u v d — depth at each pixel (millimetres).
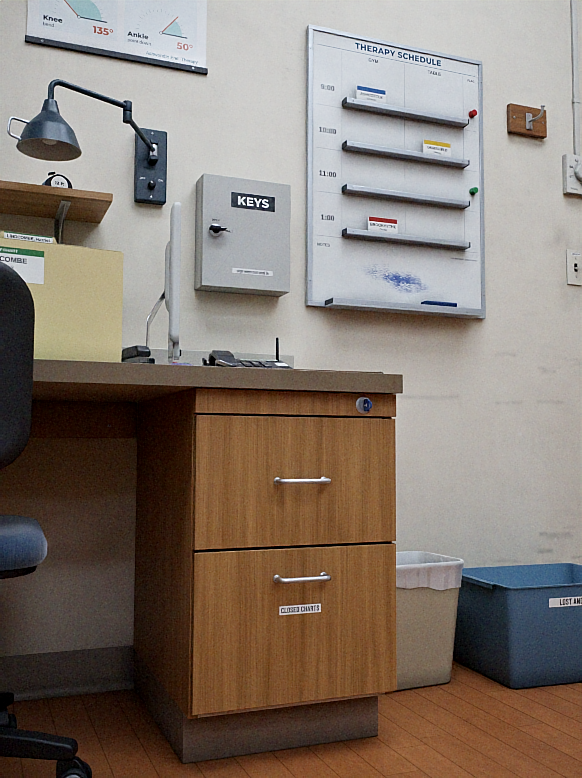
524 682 1964
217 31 2159
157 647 1699
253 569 1487
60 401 1923
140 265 2039
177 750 1527
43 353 1462
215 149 2135
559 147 2567
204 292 2097
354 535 1567
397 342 2300
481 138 2432
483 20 2489
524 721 1731
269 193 2099
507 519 2399
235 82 2169
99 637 1941
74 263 1499
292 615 1509
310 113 2224
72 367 1366
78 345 1493
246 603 1477
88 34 2026
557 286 2527
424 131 2362
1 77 1944
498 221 2459
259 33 2205
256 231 2079
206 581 1452
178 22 2117
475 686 1983
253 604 1482
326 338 2218
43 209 1887
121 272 1540
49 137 1607
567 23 2614
